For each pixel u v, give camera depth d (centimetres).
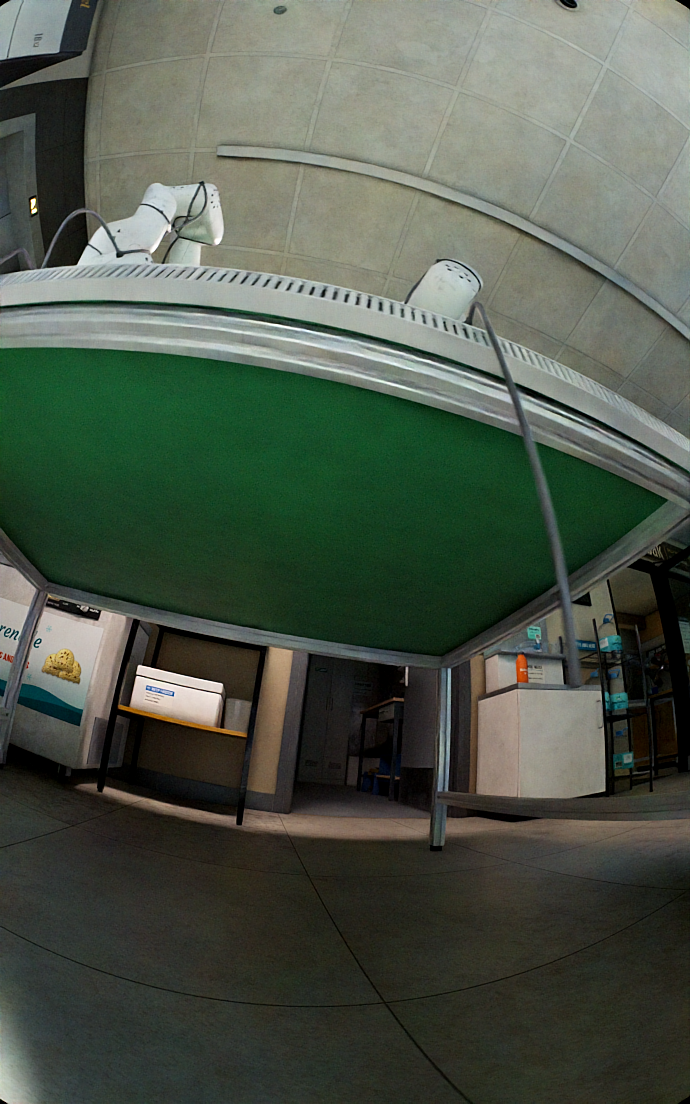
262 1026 17.3
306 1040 15.8
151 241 56.6
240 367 44.3
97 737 128.5
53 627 129.4
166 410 50.7
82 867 45.0
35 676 118.3
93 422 52.6
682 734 244.1
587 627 267.3
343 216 156.5
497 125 98.2
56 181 99.9
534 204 132.3
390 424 50.8
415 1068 11.3
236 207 151.4
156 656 188.2
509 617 102.7
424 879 74.6
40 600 115.3
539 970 25.6
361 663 578.2
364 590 96.2
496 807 83.7
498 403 40.6
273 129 112.0
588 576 74.4
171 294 33.9
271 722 191.8
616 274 148.9
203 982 23.5
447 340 37.5
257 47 66.7
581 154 97.9
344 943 39.7
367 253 175.0
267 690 199.5
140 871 53.7
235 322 37.2
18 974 11.1
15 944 15.4
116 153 109.5
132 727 172.2
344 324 37.2
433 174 130.0
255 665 204.5
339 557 83.1
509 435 49.6
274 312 36.3
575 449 44.4
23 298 30.9
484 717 208.9
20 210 92.9
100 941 24.8
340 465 58.8
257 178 136.9
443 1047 14.0
